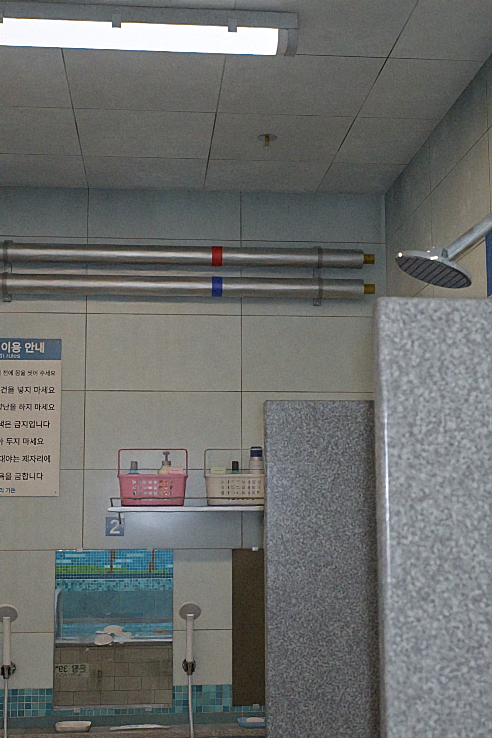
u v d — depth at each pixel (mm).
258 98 3198
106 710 3842
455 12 2644
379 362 927
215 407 4026
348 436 1851
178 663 3890
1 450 3924
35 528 3904
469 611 903
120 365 4013
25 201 4060
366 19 2680
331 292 4035
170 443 3992
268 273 4114
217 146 3625
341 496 1836
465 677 896
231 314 4079
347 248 4157
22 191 4064
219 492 3808
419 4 2601
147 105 3251
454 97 3197
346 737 1783
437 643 897
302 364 4080
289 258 4031
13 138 3538
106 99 3201
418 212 3661
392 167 3859
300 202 4163
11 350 3975
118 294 3983
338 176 3963
